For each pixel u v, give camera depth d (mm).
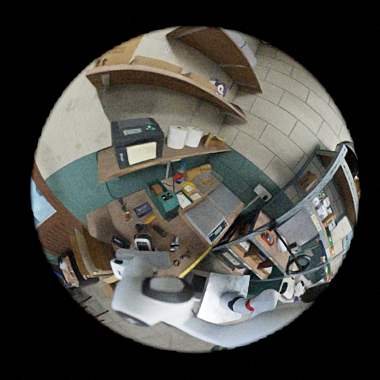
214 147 665
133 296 69
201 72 274
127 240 420
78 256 95
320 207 208
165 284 121
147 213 567
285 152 515
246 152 770
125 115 274
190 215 625
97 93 96
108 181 432
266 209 809
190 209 657
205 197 849
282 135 476
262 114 510
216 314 245
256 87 339
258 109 508
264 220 716
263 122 541
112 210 490
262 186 760
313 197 223
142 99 267
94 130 204
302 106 209
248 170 825
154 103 322
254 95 453
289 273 259
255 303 163
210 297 352
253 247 755
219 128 838
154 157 322
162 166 717
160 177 793
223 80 378
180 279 146
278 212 714
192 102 445
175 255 465
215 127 787
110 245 344
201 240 577
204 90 223
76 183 244
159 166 693
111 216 463
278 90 279
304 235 474
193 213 642
